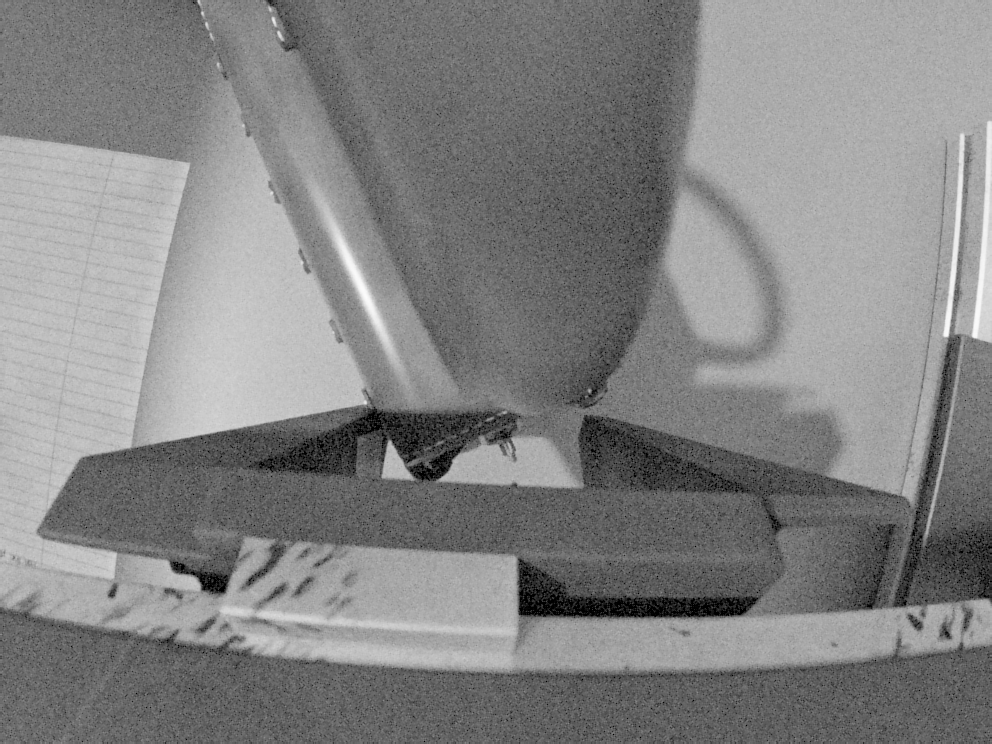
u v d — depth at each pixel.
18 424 0.223
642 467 0.095
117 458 0.054
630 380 0.241
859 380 0.249
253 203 0.230
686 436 0.243
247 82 0.111
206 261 0.229
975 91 0.254
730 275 0.244
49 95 0.223
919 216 0.251
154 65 0.227
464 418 0.112
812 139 0.247
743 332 0.245
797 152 0.246
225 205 0.229
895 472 0.251
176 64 0.227
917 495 0.239
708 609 0.051
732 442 0.245
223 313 0.230
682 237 0.242
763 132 0.245
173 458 0.057
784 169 0.246
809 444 0.247
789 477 0.066
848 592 0.249
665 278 0.242
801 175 0.246
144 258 0.227
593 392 0.130
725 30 0.244
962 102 0.253
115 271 0.226
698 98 0.243
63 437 0.225
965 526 0.215
